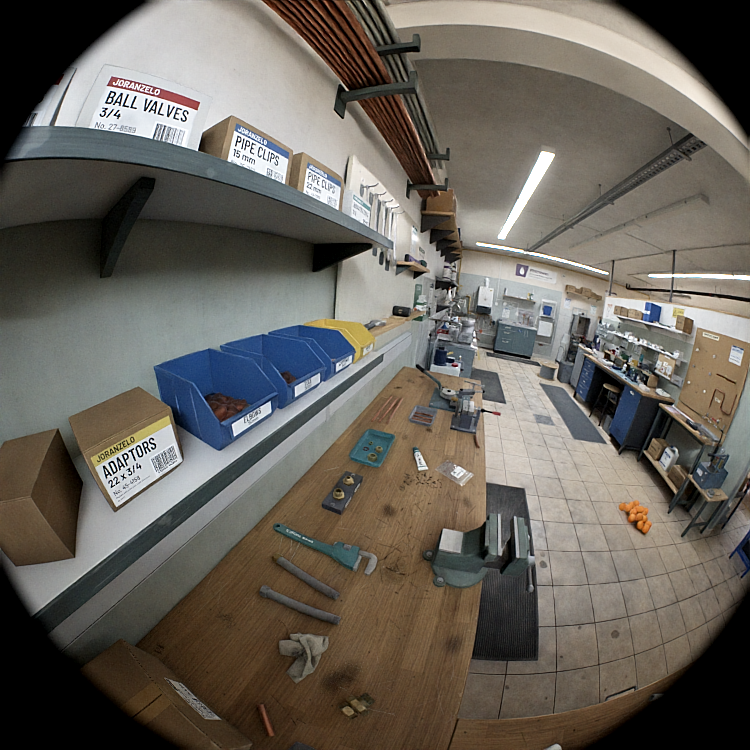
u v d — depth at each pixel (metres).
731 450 0.709
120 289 0.219
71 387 0.162
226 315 0.432
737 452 0.619
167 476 0.206
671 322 1.962
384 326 1.033
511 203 2.757
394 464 0.917
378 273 1.083
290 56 0.286
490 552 0.416
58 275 0.121
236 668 0.199
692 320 1.493
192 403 0.260
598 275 5.522
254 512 0.576
